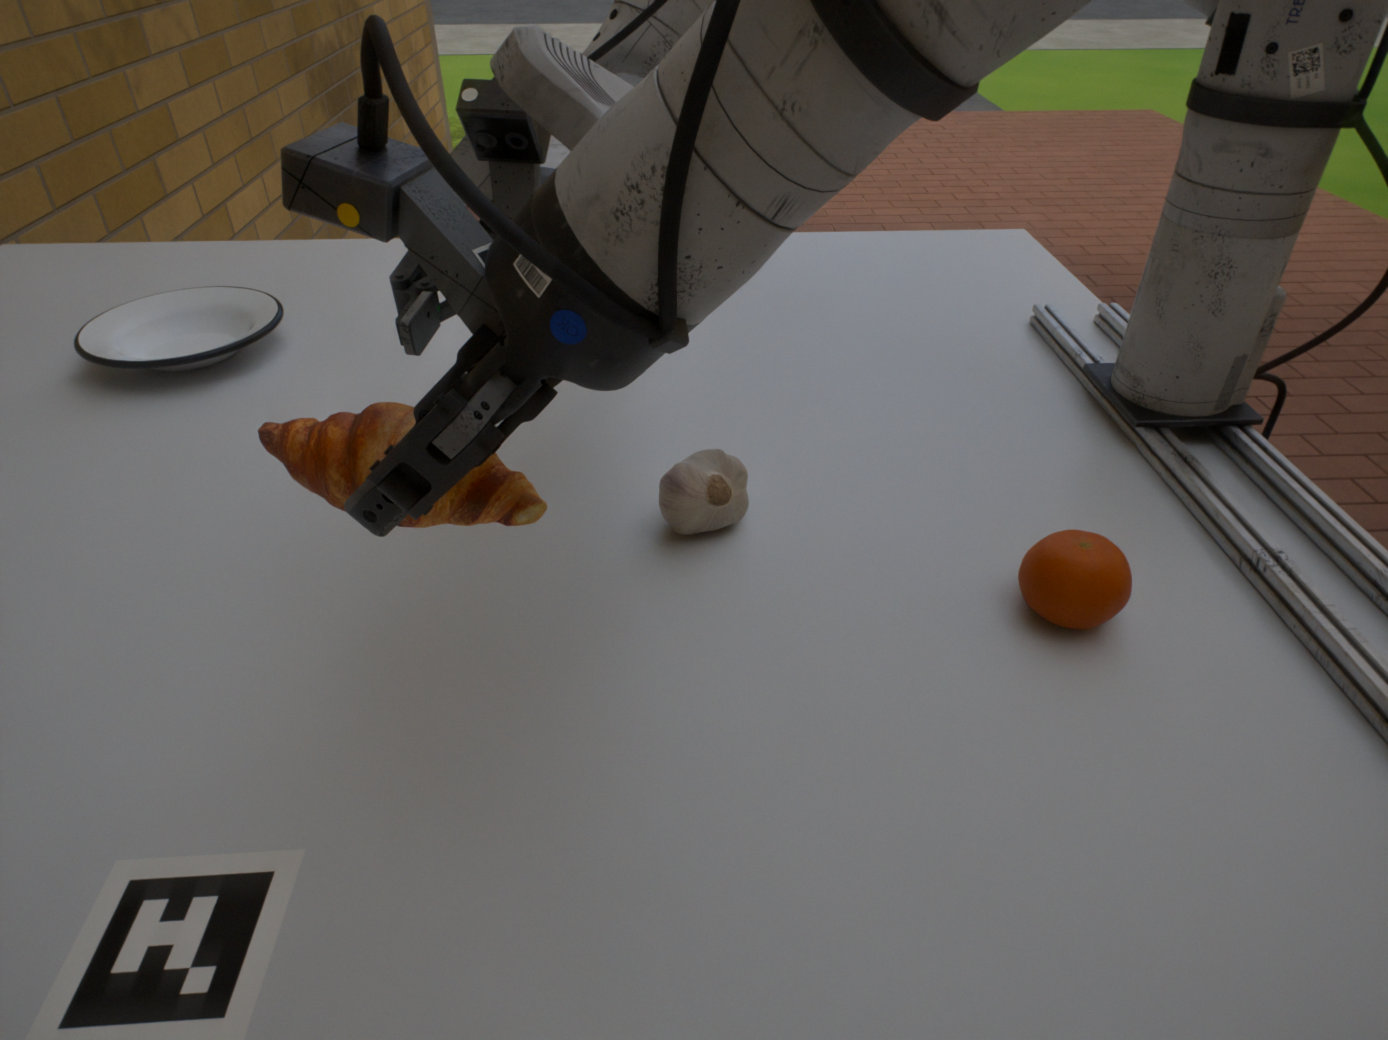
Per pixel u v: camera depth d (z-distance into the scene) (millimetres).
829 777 454
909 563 595
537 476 682
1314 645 521
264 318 855
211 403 777
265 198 2138
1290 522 632
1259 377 733
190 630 543
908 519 635
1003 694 500
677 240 278
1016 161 4482
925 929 389
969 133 4966
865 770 458
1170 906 397
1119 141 4812
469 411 308
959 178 4238
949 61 243
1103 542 529
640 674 513
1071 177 4244
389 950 382
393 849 421
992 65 245
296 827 431
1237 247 624
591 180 289
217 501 655
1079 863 414
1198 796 444
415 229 327
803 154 268
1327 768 458
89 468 692
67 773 457
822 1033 354
